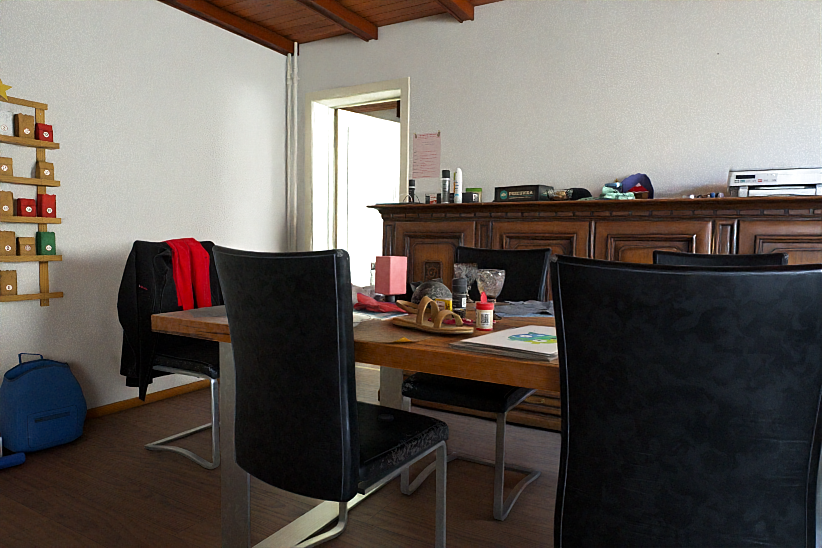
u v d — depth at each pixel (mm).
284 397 1309
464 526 1902
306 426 1281
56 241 2769
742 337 813
